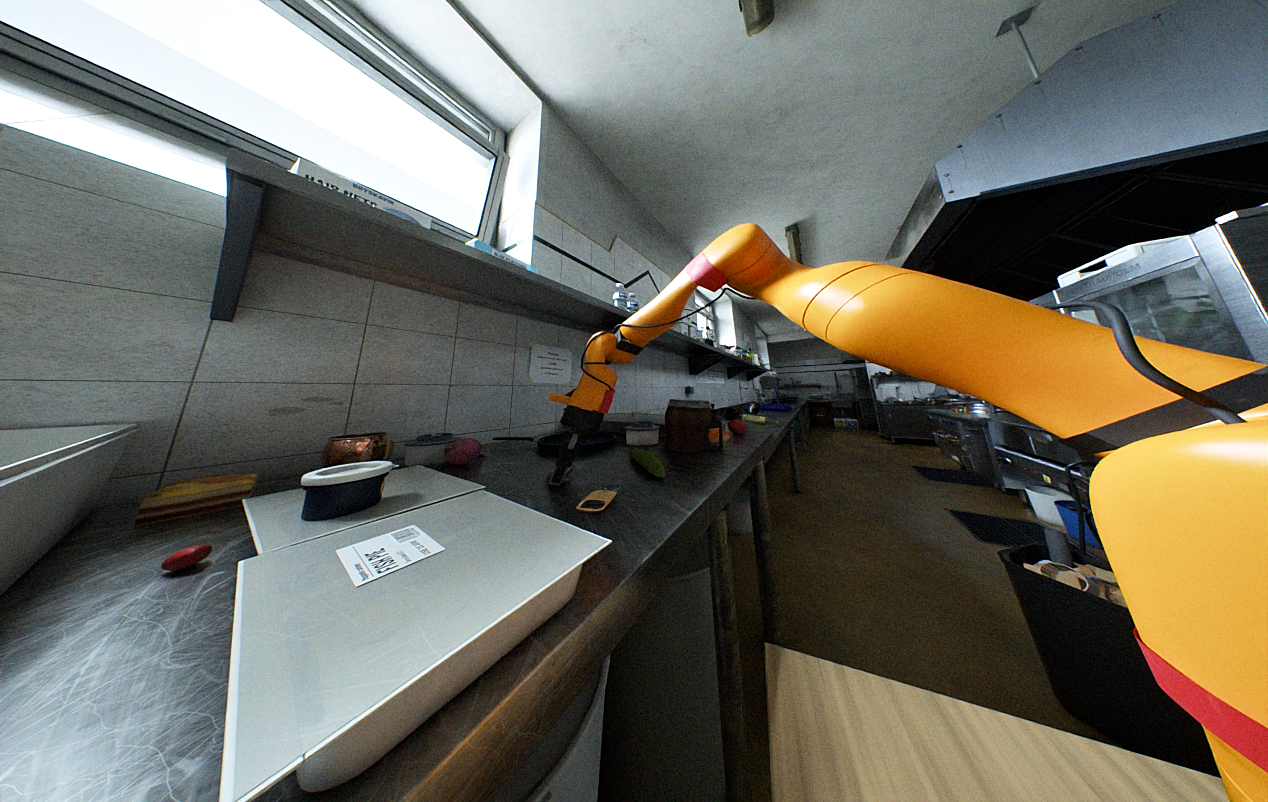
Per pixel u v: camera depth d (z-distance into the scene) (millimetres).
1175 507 88
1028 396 156
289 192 420
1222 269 598
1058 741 195
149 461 434
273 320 554
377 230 520
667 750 563
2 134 381
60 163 410
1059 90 806
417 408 732
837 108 1384
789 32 1086
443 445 607
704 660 607
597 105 1349
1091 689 722
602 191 1637
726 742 467
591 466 567
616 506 365
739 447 730
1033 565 920
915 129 1504
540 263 1154
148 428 437
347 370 632
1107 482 102
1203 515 84
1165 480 90
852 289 207
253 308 536
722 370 3242
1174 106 694
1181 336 851
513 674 149
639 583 236
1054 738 197
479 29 1061
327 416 597
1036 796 170
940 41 1123
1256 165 886
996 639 987
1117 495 99
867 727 205
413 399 728
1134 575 97
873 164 1734
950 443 2862
